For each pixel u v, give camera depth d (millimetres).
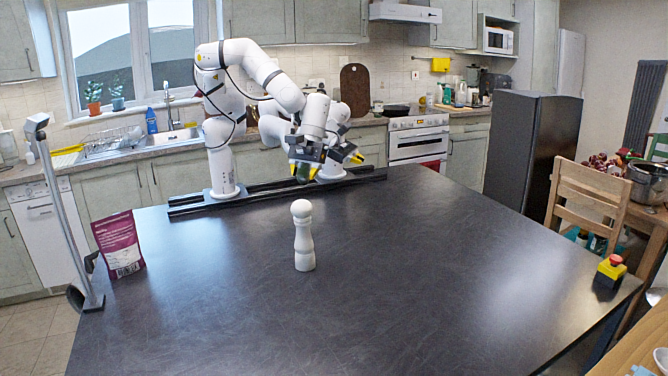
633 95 2979
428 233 1149
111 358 636
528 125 1999
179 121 2390
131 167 1919
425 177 1644
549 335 676
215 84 1202
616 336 1503
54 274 1871
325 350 699
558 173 1472
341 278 937
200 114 2527
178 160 2036
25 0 1530
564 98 1895
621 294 760
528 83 3191
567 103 1918
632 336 561
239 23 2130
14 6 1496
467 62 3421
